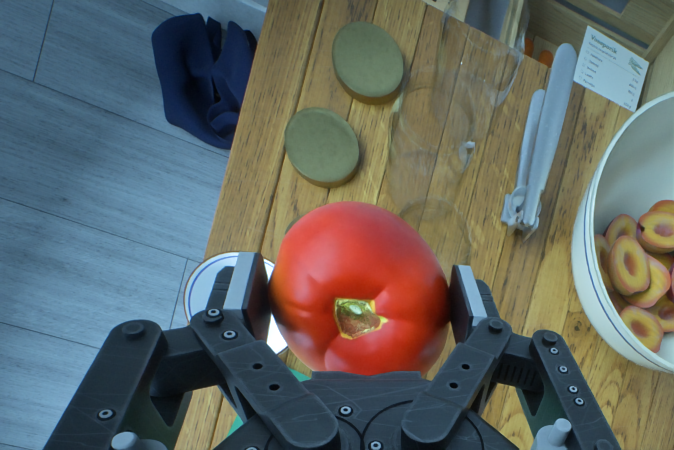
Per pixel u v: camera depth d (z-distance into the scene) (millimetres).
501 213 425
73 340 1104
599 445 113
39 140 1062
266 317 153
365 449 103
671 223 432
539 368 137
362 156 397
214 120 1078
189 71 1052
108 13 1080
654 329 427
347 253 139
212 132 1101
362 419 108
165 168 1129
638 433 485
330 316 149
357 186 397
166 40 987
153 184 1125
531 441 455
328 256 139
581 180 450
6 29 1034
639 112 348
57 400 1104
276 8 373
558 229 447
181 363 120
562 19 857
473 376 117
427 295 155
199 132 1081
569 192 448
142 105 1109
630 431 483
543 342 140
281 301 147
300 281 142
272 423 94
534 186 391
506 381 151
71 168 1081
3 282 1063
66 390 1107
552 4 834
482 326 140
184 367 121
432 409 103
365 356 157
